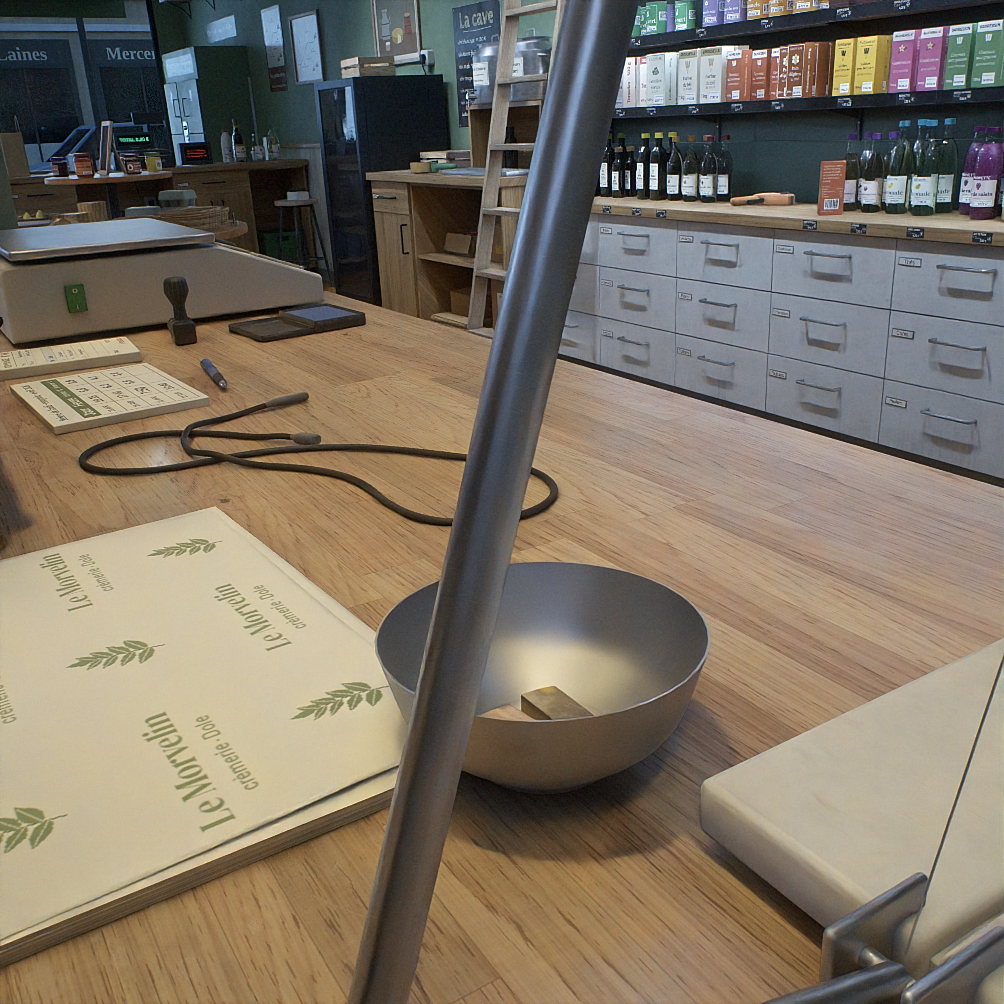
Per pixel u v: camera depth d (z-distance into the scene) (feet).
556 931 1.050
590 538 2.011
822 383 11.276
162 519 2.222
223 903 1.112
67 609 1.757
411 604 1.394
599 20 0.440
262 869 1.159
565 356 15.860
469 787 1.282
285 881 1.139
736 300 12.116
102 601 1.780
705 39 12.943
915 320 10.081
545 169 0.455
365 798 1.229
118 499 2.358
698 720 1.398
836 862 0.988
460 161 17.790
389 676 1.189
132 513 2.266
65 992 1.008
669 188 13.572
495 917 1.073
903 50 10.020
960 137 10.612
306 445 2.630
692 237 12.508
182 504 2.306
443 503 2.233
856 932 0.877
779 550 1.915
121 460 2.639
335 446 2.622
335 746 1.310
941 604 1.683
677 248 12.791
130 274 4.218
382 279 19.216
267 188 27.076
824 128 12.031
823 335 11.111
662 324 13.370
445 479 2.382
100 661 1.578
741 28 11.600
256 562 1.907
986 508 2.061
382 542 2.042
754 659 1.544
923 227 9.701
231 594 1.782
